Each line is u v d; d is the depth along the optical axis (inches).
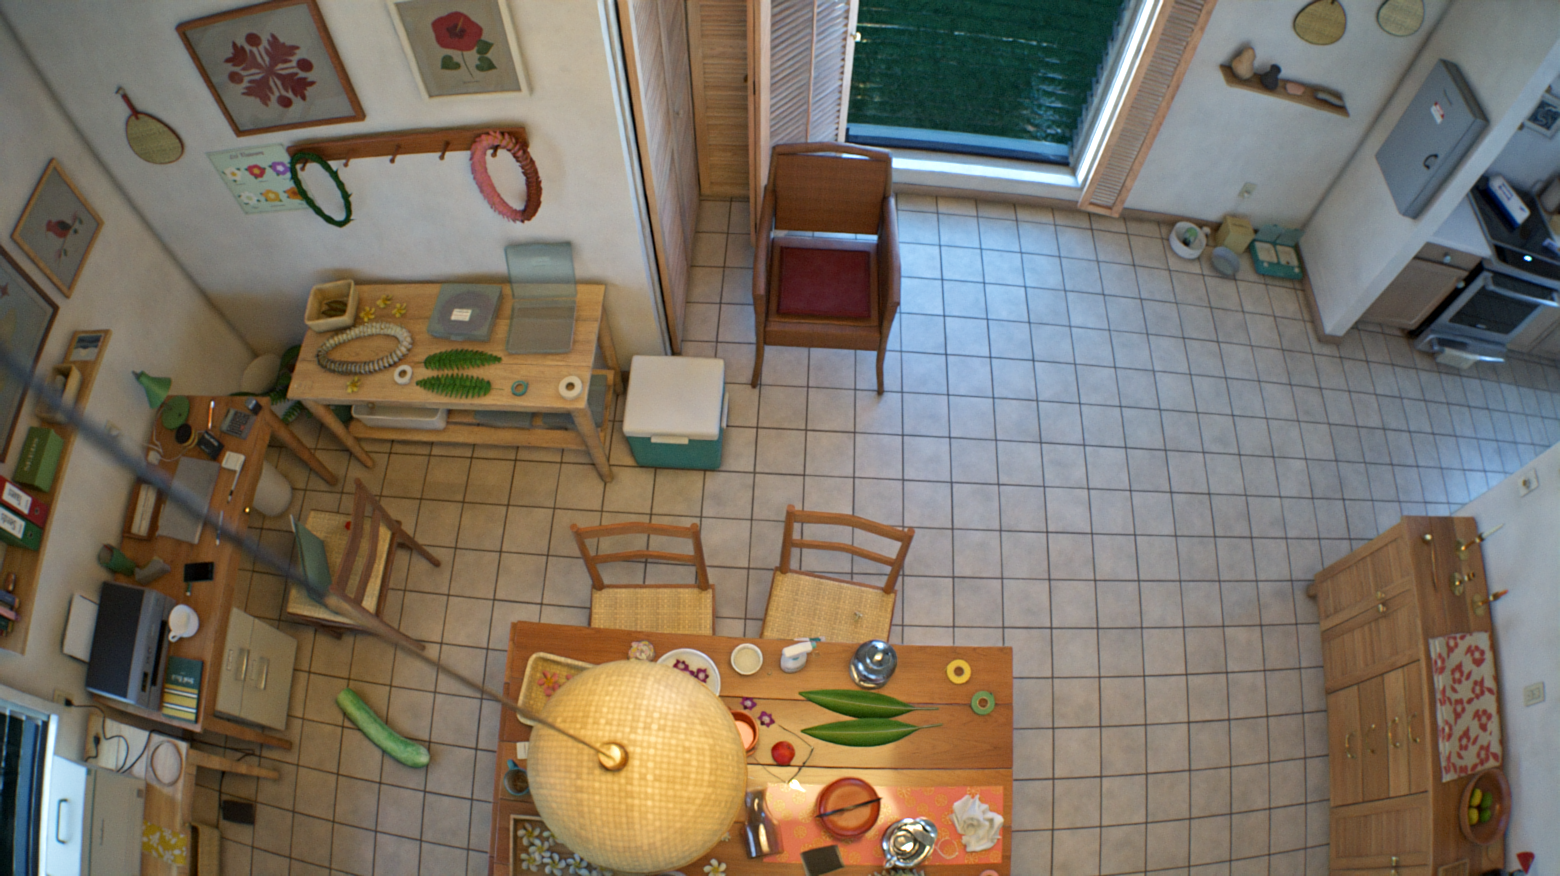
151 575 101.51
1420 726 94.79
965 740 97.63
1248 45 120.89
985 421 147.27
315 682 126.55
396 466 142.30
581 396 115.28
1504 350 148.68
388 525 116.77
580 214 109.40
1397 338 157.93
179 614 99.70
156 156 92.13
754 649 100.89
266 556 14.94
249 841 114.62
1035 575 136.43
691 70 140.62
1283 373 152.93
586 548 105.92
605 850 55.61
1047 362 152.28
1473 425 149.77
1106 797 121.82
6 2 60.96
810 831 93.25
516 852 90.83
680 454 137.62
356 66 83.31
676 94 124.10
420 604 132.69
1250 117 136.18
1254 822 118.99
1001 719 98.61
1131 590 135.39
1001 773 95.98
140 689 91.24
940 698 99.67
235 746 121.04
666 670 63.34
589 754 54.57
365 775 120.95
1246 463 144.93
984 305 156.77
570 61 85.00
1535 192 133.79
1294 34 116.08
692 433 130.15
